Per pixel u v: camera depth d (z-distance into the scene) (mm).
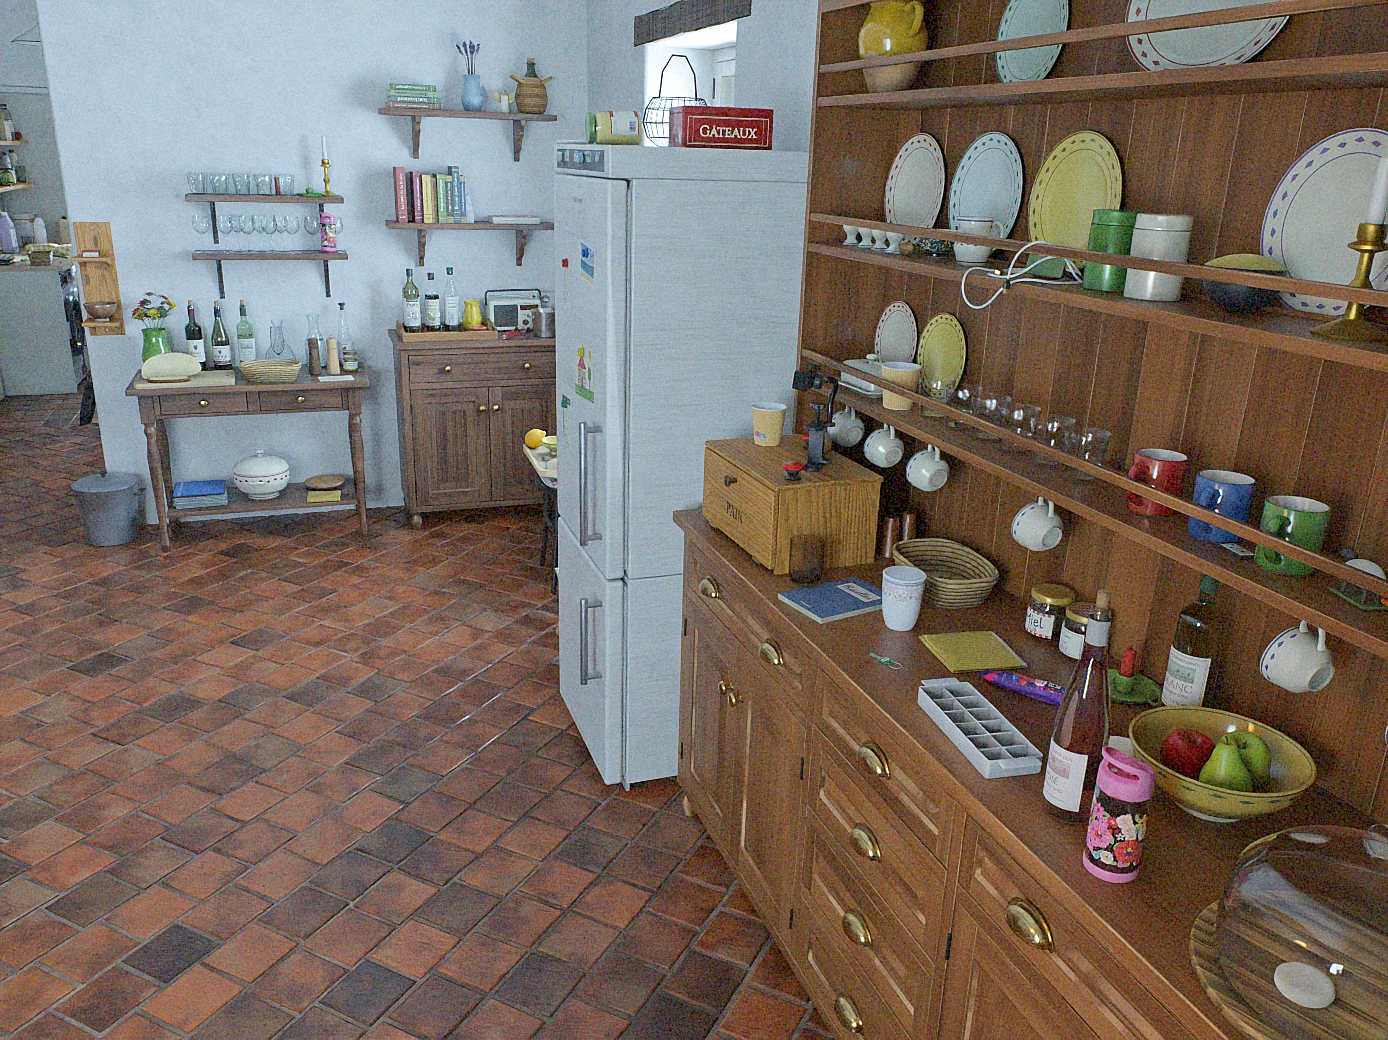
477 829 2994
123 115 4700
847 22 2509
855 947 2076
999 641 2096
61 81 4586
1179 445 1867
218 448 5263
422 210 5066
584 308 2909
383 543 5111
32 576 4601
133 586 4533
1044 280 1887
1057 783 1524
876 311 2771
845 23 2508
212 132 4834
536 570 4845
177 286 4981
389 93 4936
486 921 2640
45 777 3170
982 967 1661
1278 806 1476
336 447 5452
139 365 5031
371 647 4064
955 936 1726
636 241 2665
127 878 2749
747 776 2570
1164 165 1846
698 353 2813
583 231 2851
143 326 4985
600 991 2431
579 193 2857
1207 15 1459
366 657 3971
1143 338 1925
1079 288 1835
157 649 3985
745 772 2569
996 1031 1640
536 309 5301
